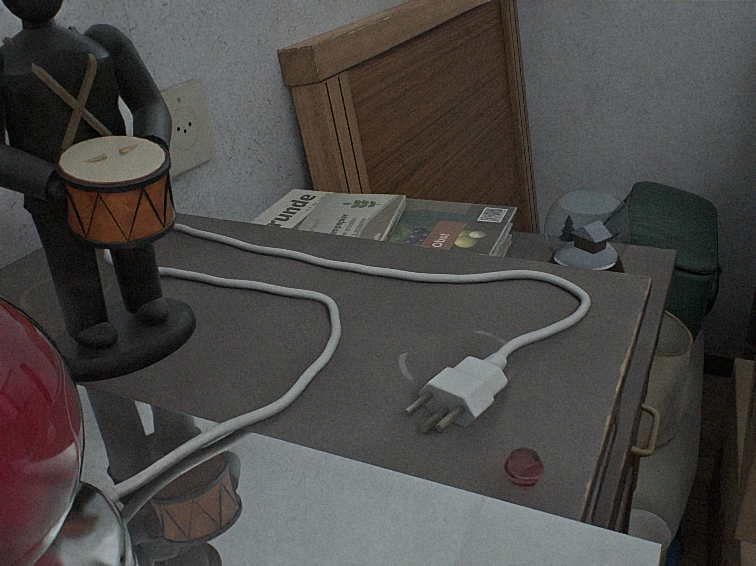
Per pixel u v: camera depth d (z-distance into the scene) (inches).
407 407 15.00
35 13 13.98
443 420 13.66
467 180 56.57
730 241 67.27
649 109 65.08
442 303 18.67
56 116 14.53
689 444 47.33
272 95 36.68
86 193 13.75
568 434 13.93
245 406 15.40
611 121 66.96
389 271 20.00
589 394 14.97
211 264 21.63
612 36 63.66
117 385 16.40
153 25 28.63
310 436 14.39
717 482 52.31
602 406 14.60
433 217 31.58
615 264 26.85
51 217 15.36
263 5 34.90
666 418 45.77
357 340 17.39
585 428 14.05
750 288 68.44
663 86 63.73
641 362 24.18
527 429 14.14
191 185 32.10
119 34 15.38
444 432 14.23
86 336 16.69
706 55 61.21
